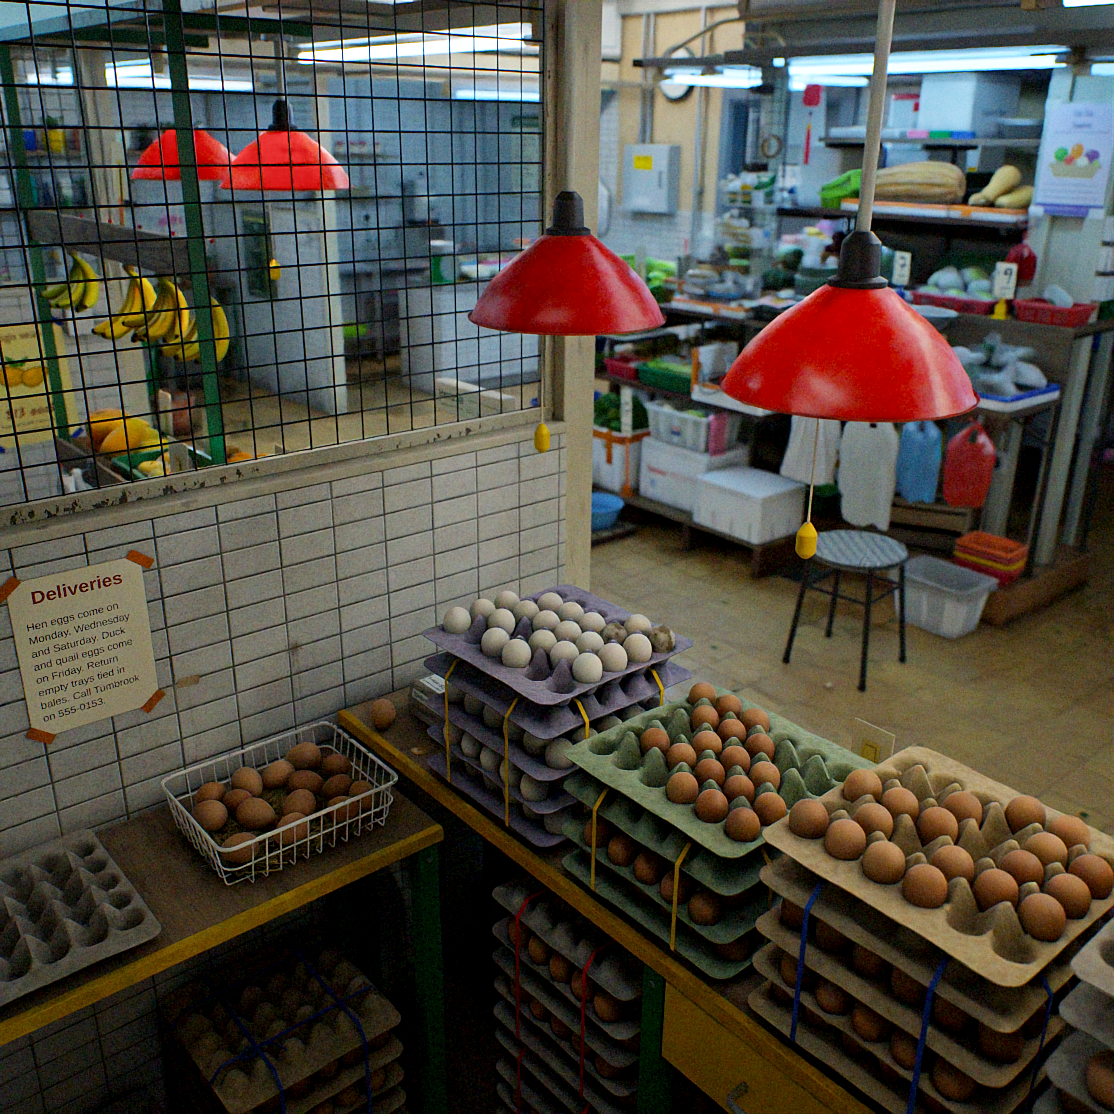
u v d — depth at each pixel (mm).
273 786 1747
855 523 4502
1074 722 3645
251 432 6969
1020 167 6003
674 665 1681
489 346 8064
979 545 4505
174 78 2015
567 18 1524
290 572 1811
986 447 3960
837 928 1130
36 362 3796
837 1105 1177
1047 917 1035
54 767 1640
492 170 9492
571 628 1610
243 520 1728
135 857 1640
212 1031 1788
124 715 1690
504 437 2025
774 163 5171
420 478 1930
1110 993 904
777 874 1211
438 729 1728
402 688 2040
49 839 1668
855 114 6682
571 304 1546
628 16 7913
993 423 3970
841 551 3849
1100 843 1183
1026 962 1034
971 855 1177
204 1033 1744
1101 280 4117
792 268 5657
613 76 8080
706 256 5316
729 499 4818
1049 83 5786
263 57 1593
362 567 1903
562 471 2150
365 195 8739
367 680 1981
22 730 1592
